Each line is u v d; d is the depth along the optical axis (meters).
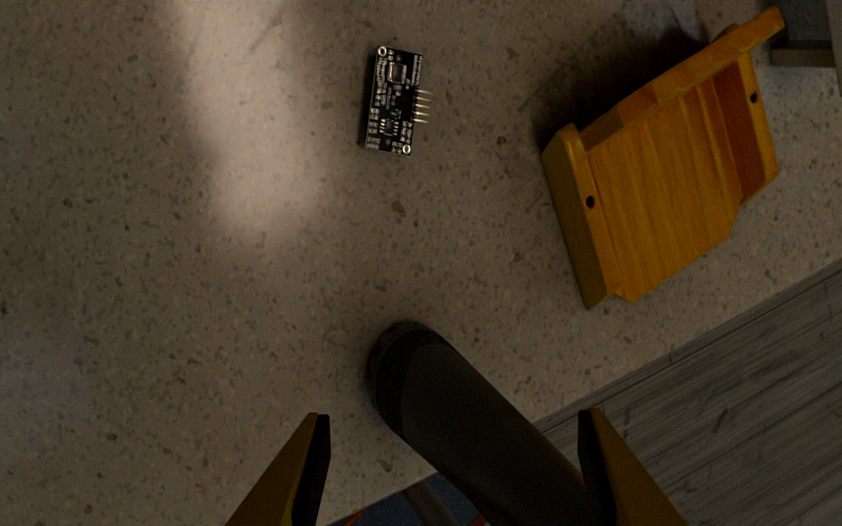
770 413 1.644
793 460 1.670
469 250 0.481
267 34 0.443
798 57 0.493
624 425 1.564
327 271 0.463
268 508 0.141
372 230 0.466
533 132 0.483
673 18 0.498
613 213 0.491
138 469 0.448
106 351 0.438
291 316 0.460
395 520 1.469
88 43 0.422
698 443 1.608
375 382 0.454
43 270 0.426
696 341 1.585
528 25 0.477
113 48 0.425
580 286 0.497
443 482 1.483
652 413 1.576
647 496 0.141
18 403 0.429
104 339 0.437
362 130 0.460
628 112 0.406
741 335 1.609
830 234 0.540
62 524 0.440
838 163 0.537
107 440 0.442
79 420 0.438
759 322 1.617
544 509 0.299
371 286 0.469
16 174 0.419
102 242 0.433
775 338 1.630
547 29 0.480
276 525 0.136
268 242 0.453
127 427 0.444
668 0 0.496
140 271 0.439
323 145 0.456
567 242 0.492
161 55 0.431
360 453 0.477
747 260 0.526
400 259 0.472
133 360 0.442
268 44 0.444
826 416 1.681
